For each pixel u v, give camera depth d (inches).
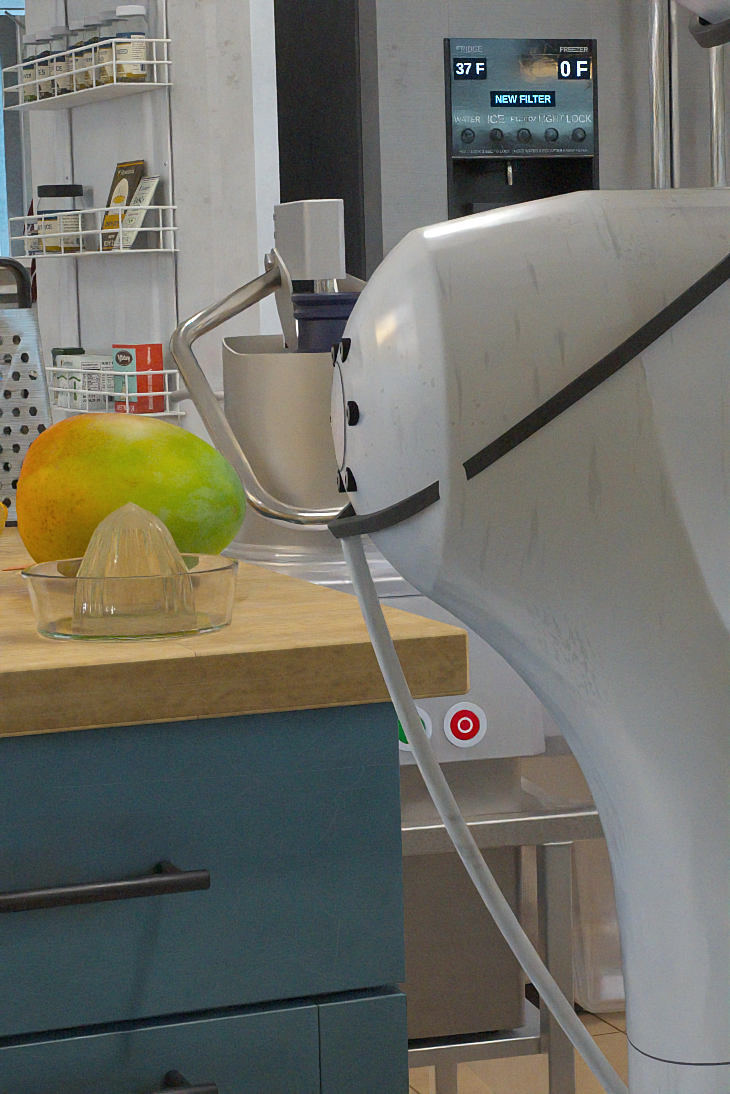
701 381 23.56
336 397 25.08
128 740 55.29
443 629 56.68
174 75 140.41
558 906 86.30
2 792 54.39
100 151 151.84
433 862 86.28
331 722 56.94
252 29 130.36
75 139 155.63
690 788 24.52
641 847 25.32
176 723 55.64
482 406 23.58
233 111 133.04
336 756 57.06
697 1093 25.24
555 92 141.89
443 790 26.74
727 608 23.82
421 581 24.97
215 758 56.04
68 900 53.43
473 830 85.27
